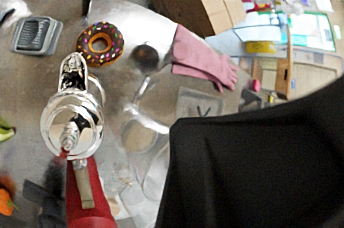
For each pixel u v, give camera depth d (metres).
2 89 0.090
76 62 0.089
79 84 0.112
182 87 0.388
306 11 1.320
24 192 0.121
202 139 0.057
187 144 0.064
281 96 1.428
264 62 2.536
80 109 0.084
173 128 0.084
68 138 0.066
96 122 0.096
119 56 0.234
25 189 0.126
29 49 0.113
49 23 0.129
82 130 0.086
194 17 0.868
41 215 0.111
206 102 0.522
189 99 0.459
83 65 0.091
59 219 0.150
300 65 1.826
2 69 0.080
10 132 0.109
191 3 0.795
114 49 0.216
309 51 1.521
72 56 0.083
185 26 0.990
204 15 0.813
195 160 0.054
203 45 0.383
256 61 1.532
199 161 0.052
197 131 0.063
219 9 0.850
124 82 0.280
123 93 0.284
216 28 0.870
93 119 0.094
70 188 0.139
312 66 1.588
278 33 4.603
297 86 1.928
